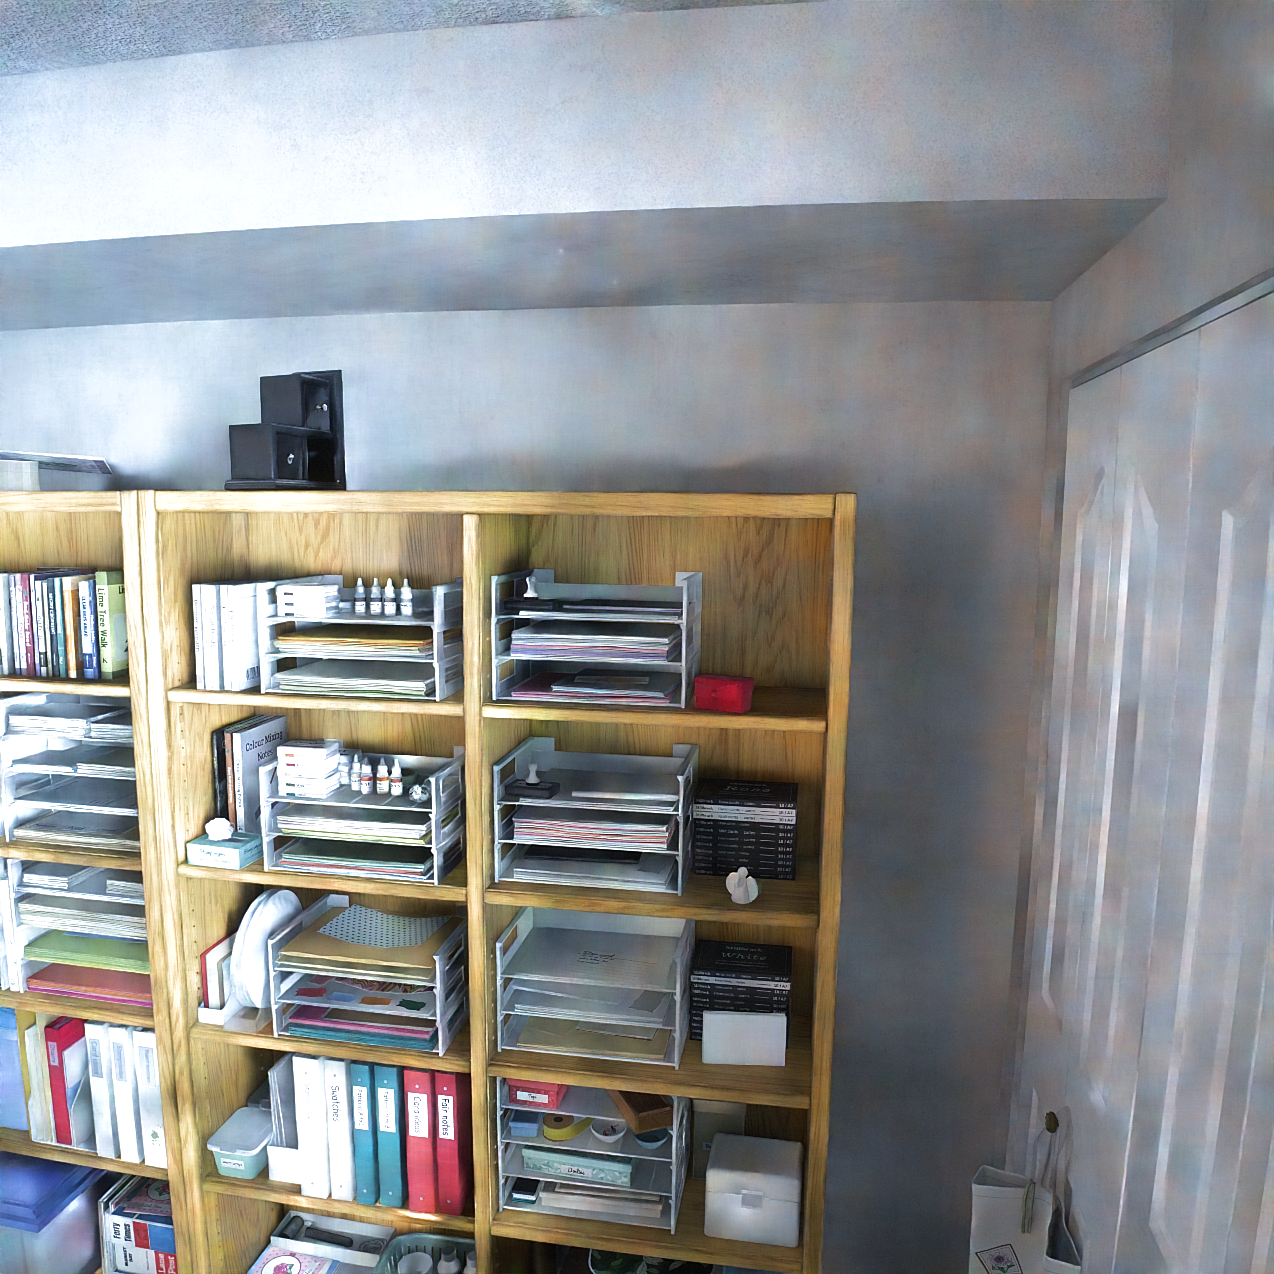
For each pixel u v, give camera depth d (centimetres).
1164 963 113.9
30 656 188.0
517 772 188.9
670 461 190.4
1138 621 129.1
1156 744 120.1
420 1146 182.9
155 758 179.3
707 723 162.6
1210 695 104.6
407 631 184.2
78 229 140.1
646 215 129.6
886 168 121.5
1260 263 91.1
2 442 213.8
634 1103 179.6
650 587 189.5
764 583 188.0
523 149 128.4
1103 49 115.5
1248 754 94.8
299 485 177.2
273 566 204.0
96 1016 190.2
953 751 188.6
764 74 122.3
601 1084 174.0
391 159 131.4
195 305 187.0
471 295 179.3
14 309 188.0
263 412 182.2
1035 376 177.7
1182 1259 103.0
